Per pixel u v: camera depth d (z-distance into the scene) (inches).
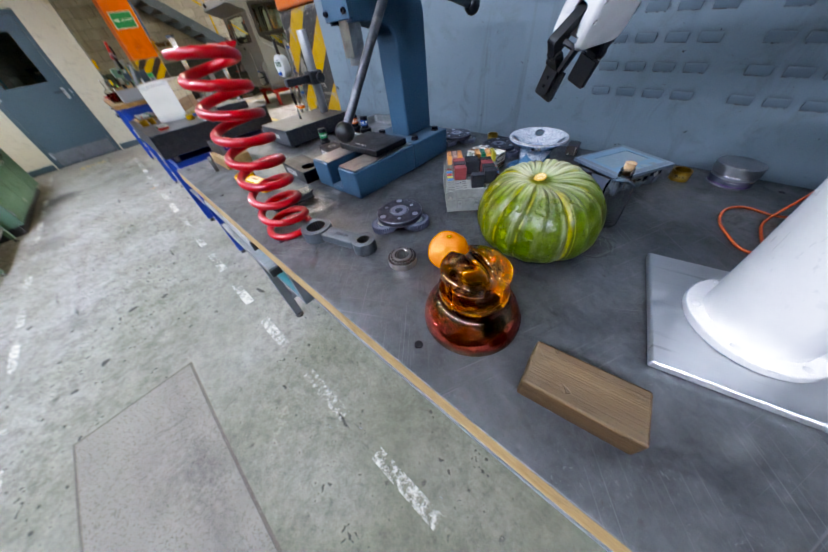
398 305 13.41
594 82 22.21
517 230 12.45
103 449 39.80
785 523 6.45
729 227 15.29
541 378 8.94
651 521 6.88
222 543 30.92
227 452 38.42
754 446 7.76
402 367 11.42
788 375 8.42
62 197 128.39
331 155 23.85
